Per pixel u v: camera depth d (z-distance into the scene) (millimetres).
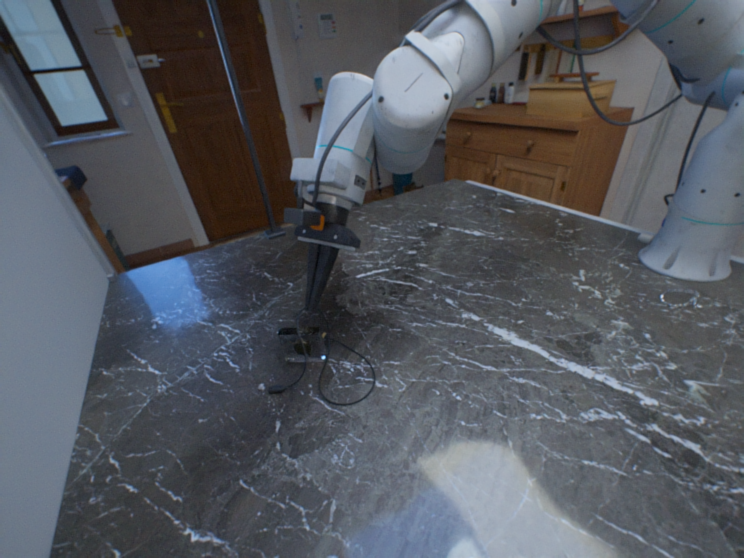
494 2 396
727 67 571
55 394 512
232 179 2747
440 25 408
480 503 390
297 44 2525
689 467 401
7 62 1986
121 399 574
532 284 740
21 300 520
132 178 2416
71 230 818
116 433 518
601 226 937
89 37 1999
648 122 1576
